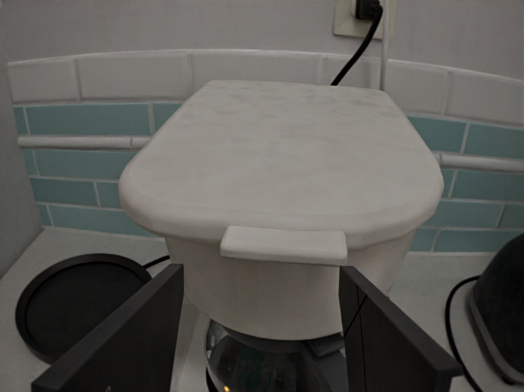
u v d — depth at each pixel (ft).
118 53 1.367
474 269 1.583
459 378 1.059
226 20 1.295
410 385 0.173
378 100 0.952
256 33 1.312
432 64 1.303
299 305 0.523
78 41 1.358
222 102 0.877
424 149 0.644
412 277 1.554
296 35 1.304
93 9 1.290
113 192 1.666
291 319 0.543
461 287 1.478
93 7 1.286
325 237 0.421
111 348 0.184
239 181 0.512
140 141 1.514
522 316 0.956
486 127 1.368
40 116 1.500
